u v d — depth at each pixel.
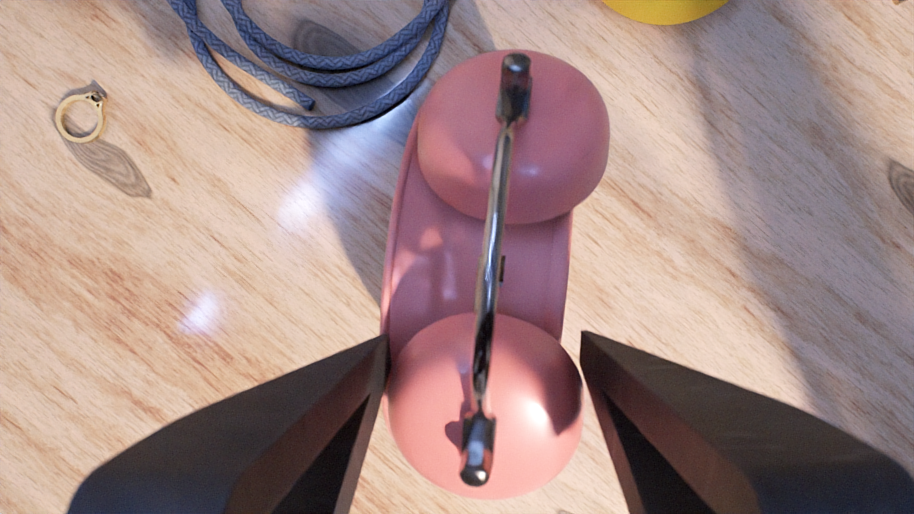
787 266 0.269
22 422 0.254
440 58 0.268
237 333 0.259
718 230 0.269
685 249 0.268
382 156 0.265
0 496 0.252
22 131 0.260
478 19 0.269
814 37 0.275
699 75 0.272
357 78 0.261
